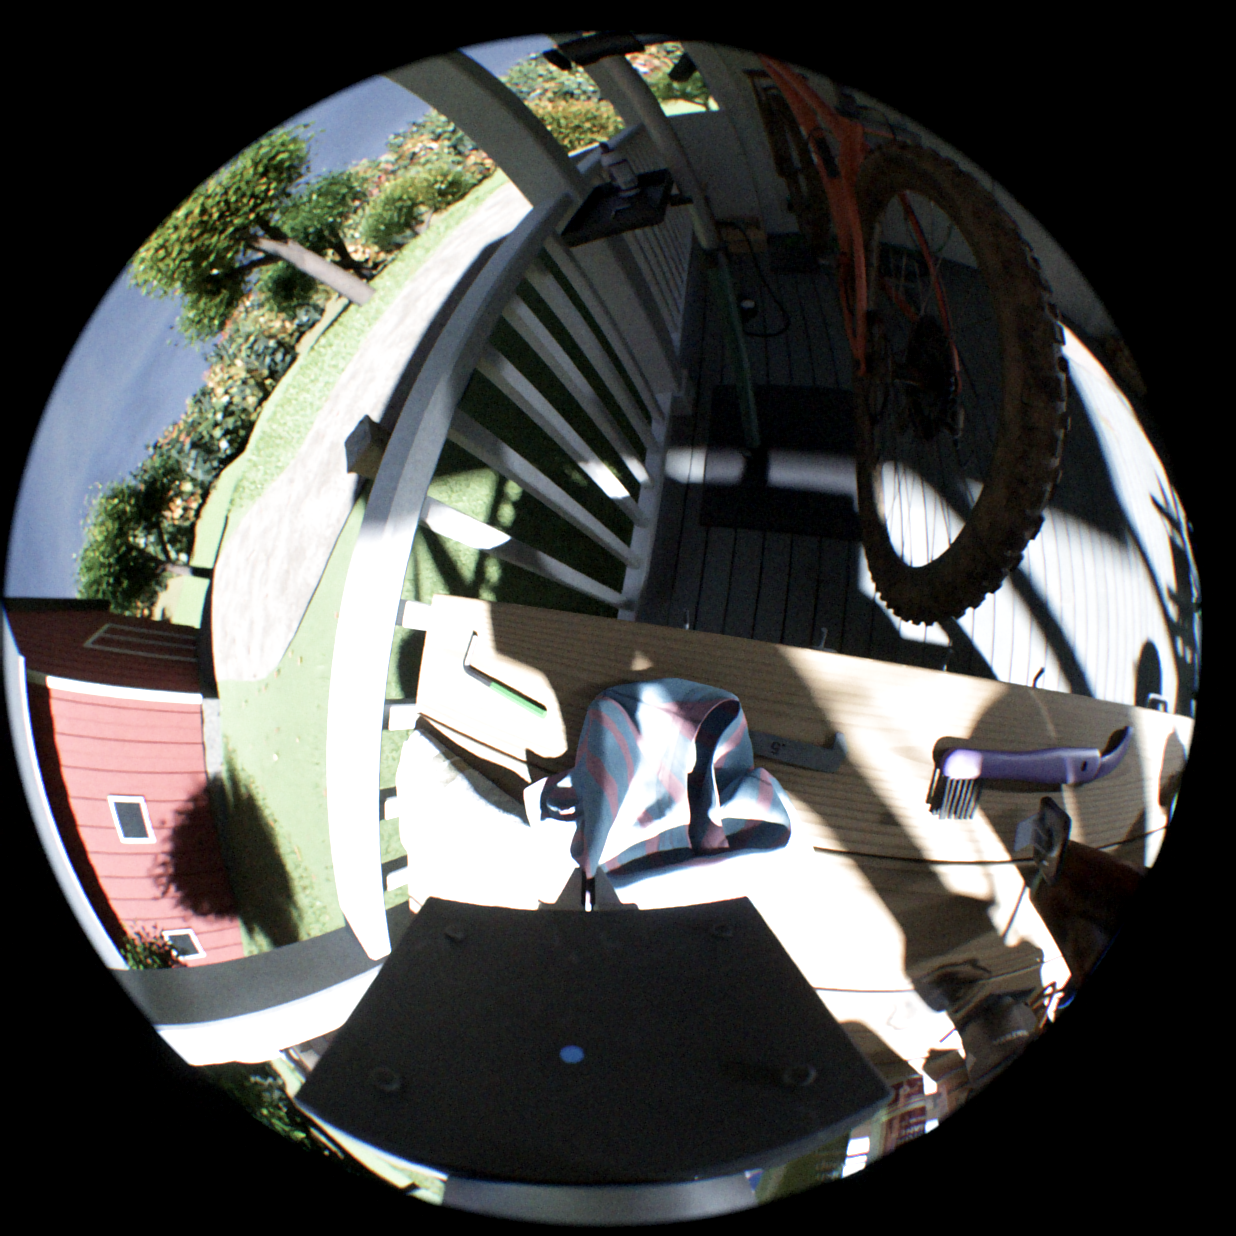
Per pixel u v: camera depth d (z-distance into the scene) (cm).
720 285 45.4
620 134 41.2
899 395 81.0
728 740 20.5
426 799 28.0
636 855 16.8
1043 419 7.5
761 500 100.9
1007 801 11.5
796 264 34.4
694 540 110.2
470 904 8.7
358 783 31.6
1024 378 7.4
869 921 14.6
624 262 58.1
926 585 28.0
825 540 92.3
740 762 20.3
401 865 40.1
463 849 25.7
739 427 105.8
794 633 94.1
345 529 223.0
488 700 29.7
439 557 163.2
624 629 25.1
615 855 15.8
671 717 20.9
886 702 17.1
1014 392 8.8
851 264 32.3
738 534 104.2
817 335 94.9
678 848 17.7
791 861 17.9
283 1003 14.2
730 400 108.0
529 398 49.8
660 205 25.8
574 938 7.6
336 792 32.9
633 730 21.8
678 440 116.3
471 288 36.7
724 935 7.2
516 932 7.7
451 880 26.1
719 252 37.5
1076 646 44.9
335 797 33.0
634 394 127.1
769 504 99.7
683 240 103.5
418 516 35.2
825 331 93.4
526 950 7.0
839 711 18.4
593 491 129.1
